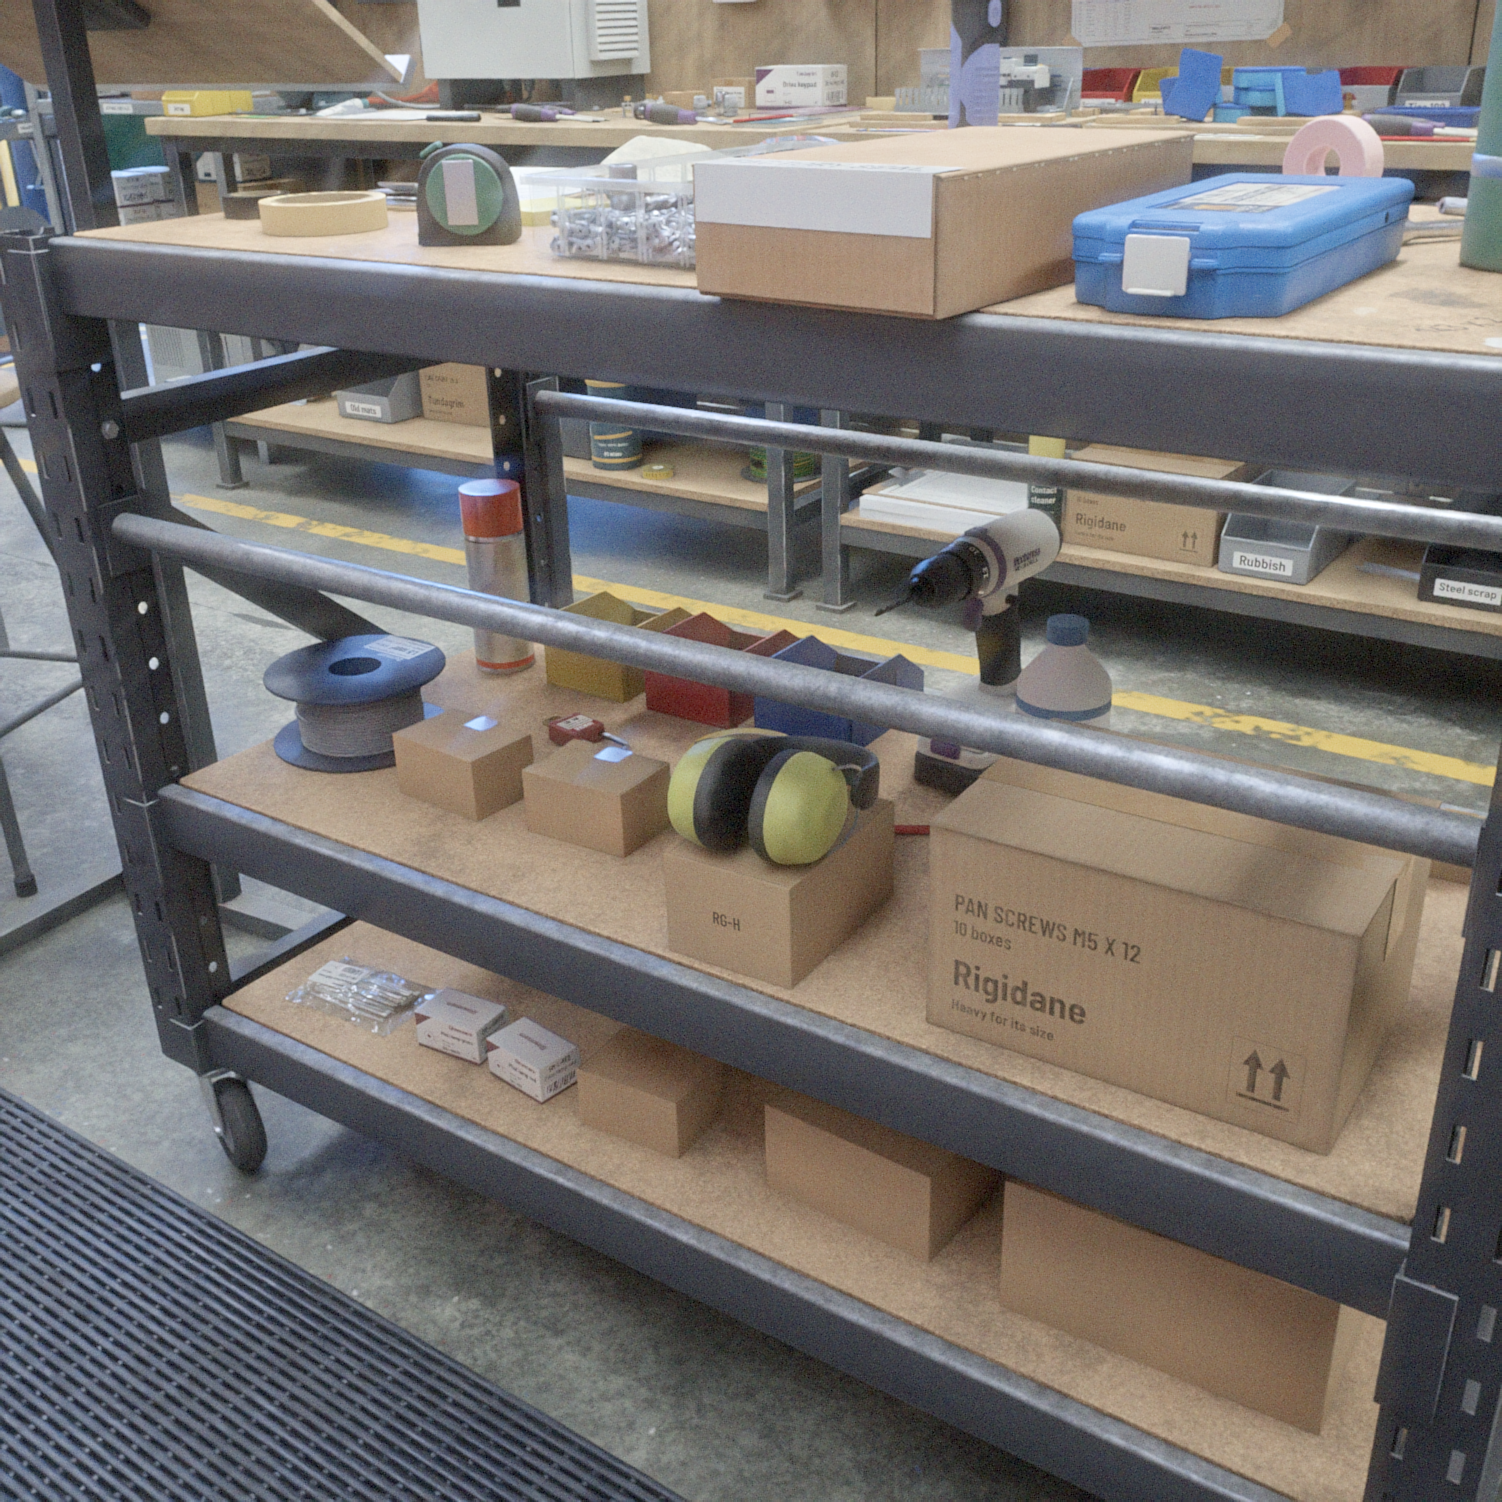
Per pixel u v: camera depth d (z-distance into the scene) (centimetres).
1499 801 79.0
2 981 206.3
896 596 330.2
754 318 95.4
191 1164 172.2
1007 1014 109.6
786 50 358.6
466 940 133.3
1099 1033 105.9
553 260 111.0
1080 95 282.5
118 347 186.0
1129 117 262.0
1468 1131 86.3
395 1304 152.7
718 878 118.0
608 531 376.8
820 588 336.0
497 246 118.4
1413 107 262.2
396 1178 169.2
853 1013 115.4
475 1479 133.1
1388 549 285.9
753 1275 127.7
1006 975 108.4
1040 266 92.8
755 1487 132.7
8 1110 180.1
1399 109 263.5
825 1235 130.8
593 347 103.1
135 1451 136.6
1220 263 82.4
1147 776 92.0
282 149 365.3
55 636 322.3
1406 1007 114.2
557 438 188.6
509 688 172.6
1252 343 79.6
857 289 88.1
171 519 149.4
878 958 121.9
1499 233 94.1
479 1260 157.8
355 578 126.0
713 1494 132.2
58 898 219.4
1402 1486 97.2
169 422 147.0
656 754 156.3
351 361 162.9
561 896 131.7
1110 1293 116.7
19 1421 139.8
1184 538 280.0
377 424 394.7
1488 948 82.0
